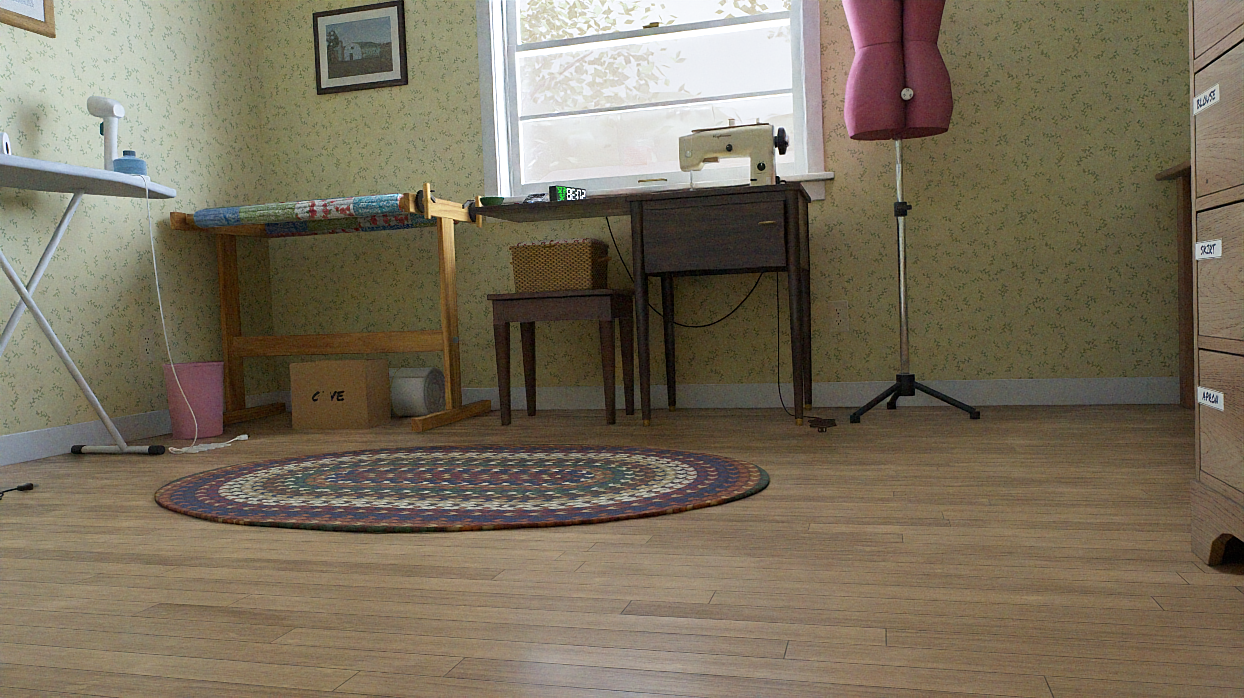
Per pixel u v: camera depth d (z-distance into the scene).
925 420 2.873
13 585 1.439
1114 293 3.068
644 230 2.952
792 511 1.722
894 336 3.267
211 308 3.599
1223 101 1.199
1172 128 2.996
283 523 1.762
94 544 1.688
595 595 1.271
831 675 0.970
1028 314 3.143
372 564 1.475
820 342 3.338
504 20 3.695
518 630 1.145
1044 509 1.657
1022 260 3.140
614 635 1.113
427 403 3.516
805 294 3.222
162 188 2.964
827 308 3.325
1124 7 3.016
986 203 3.161
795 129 3.421
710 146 3.109
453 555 1.510
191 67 3.530
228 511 1.895
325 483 2.168
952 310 3.209
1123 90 3.029
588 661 1.035
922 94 2.824
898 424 2.810
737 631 1.110
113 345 3.133
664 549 1.493
